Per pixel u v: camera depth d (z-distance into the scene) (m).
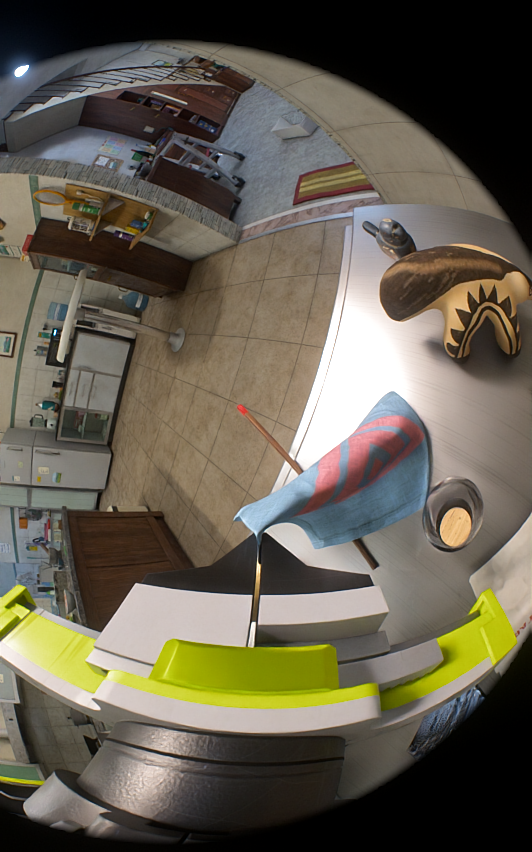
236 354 1.439
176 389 2.074
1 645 0.051
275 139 0.869
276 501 0.113
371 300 0.155
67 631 0.063
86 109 0.988
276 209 1.075
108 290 3.131
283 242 1.069
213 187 1.262
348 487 0.110
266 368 1.219
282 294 1.114
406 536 0.123
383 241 0.108
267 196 1.124
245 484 1.284
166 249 1.868
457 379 0.093
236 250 1.462
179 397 2.015
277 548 0.095
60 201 1.055
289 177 0.905
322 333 0.915
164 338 2.060
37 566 4.490
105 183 0.938
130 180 0.977
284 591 0.062
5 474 2.944
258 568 0.238
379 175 0.280
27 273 2.559
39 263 1.932
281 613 0.052
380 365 0.156
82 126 1.422
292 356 1.070
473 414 0.082
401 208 0.088
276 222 1.090
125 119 1.363
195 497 1.676
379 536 0.144
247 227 1.337
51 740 0.941
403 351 0.135
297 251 0.990
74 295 1.364
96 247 1.665
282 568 0.075
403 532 0.126
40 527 4.188
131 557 1.480
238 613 0.055
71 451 3.232
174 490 1.933
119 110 1.121
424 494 0.113
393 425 0.117
